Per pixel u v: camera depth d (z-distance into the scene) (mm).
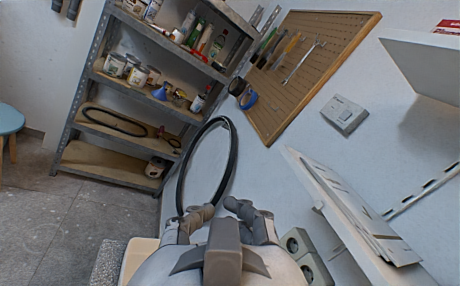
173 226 153
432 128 410
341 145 559
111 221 1408
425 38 283
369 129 513
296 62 847
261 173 792
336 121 566
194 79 1600
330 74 680
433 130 407
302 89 750
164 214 1538
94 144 1717
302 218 571
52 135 1492
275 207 668
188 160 1562
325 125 629
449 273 322
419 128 428
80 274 1094
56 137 1508
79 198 1402
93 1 1120
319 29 804
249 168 870
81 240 1217
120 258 485
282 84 869
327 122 627
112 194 1572
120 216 1473
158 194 1762
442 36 267
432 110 421
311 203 566
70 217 1278
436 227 353
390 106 493
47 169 1427
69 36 1261
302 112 735
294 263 103
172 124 1783
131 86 1239
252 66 1194
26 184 1277
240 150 988
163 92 1340
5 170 1269
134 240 489
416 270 305
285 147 430
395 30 325
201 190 1173
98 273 438
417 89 426
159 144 1579
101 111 1474
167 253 97
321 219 525
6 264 965
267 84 974
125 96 1550
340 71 663
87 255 1177
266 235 128
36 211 1198
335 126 598
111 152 1745
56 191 1349
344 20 707
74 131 1563
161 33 1145
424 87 397
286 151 422
